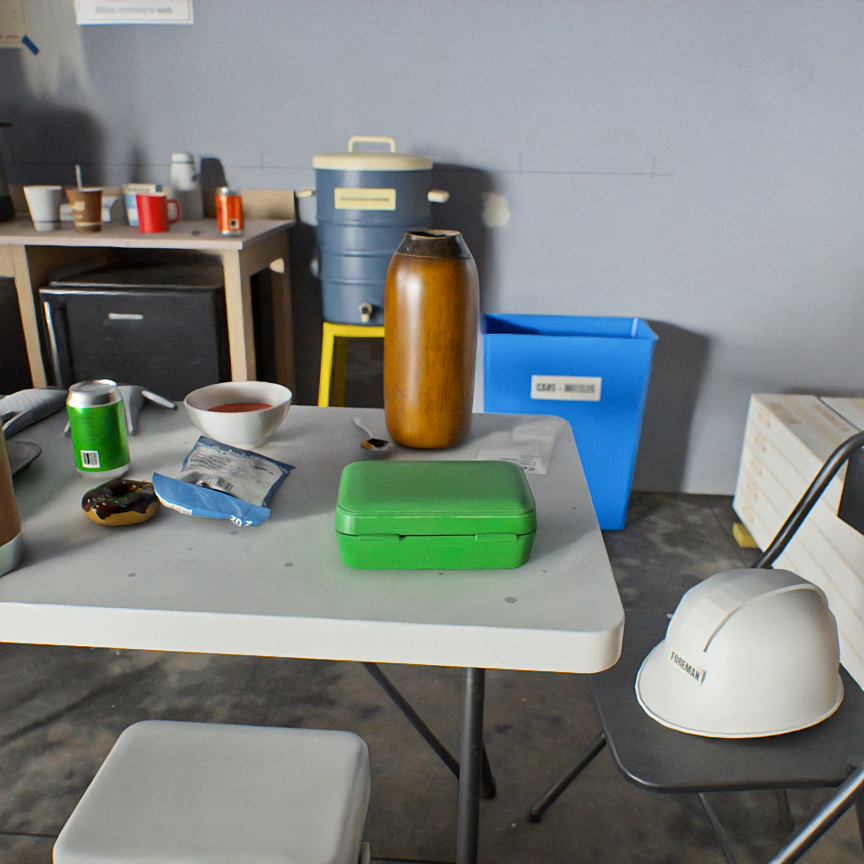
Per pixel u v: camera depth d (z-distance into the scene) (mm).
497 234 2520
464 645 730
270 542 868
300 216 2542
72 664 1832
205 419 1073
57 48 2417
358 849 1052
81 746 1588
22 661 1840
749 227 2462
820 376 2608
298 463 1079
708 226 2470
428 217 2246
